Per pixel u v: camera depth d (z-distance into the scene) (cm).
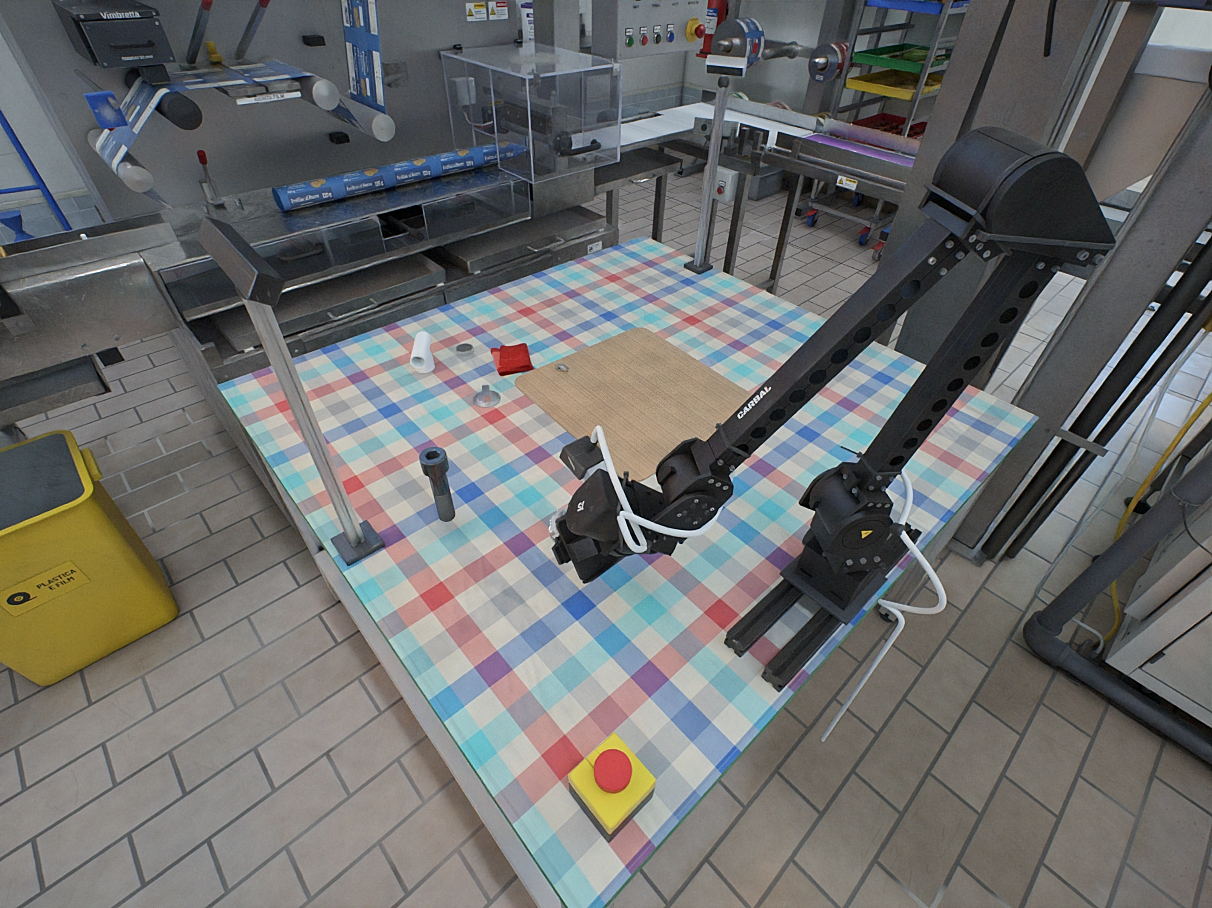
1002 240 45.7
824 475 74.2
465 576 86.6
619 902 118.8
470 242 180.3
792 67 413.5
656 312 146.2
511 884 120.5
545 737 70.0
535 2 220.1
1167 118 121.0
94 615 145.2
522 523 94.4
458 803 131.1
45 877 118.9
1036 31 122.3
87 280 122.5
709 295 153.7
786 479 103.8
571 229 182.6
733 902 119.4
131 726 141.0
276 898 117.6
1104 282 133.0
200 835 125.1
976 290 152.9
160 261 126.8
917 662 159.7
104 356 131.4
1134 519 201.5
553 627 80.8
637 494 66.6
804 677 76.6
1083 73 118.6
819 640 77.3
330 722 143.2
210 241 60.3
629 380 123.9
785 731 145.0
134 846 123.3
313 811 129.0
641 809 64.7
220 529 185.9
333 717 144.1
